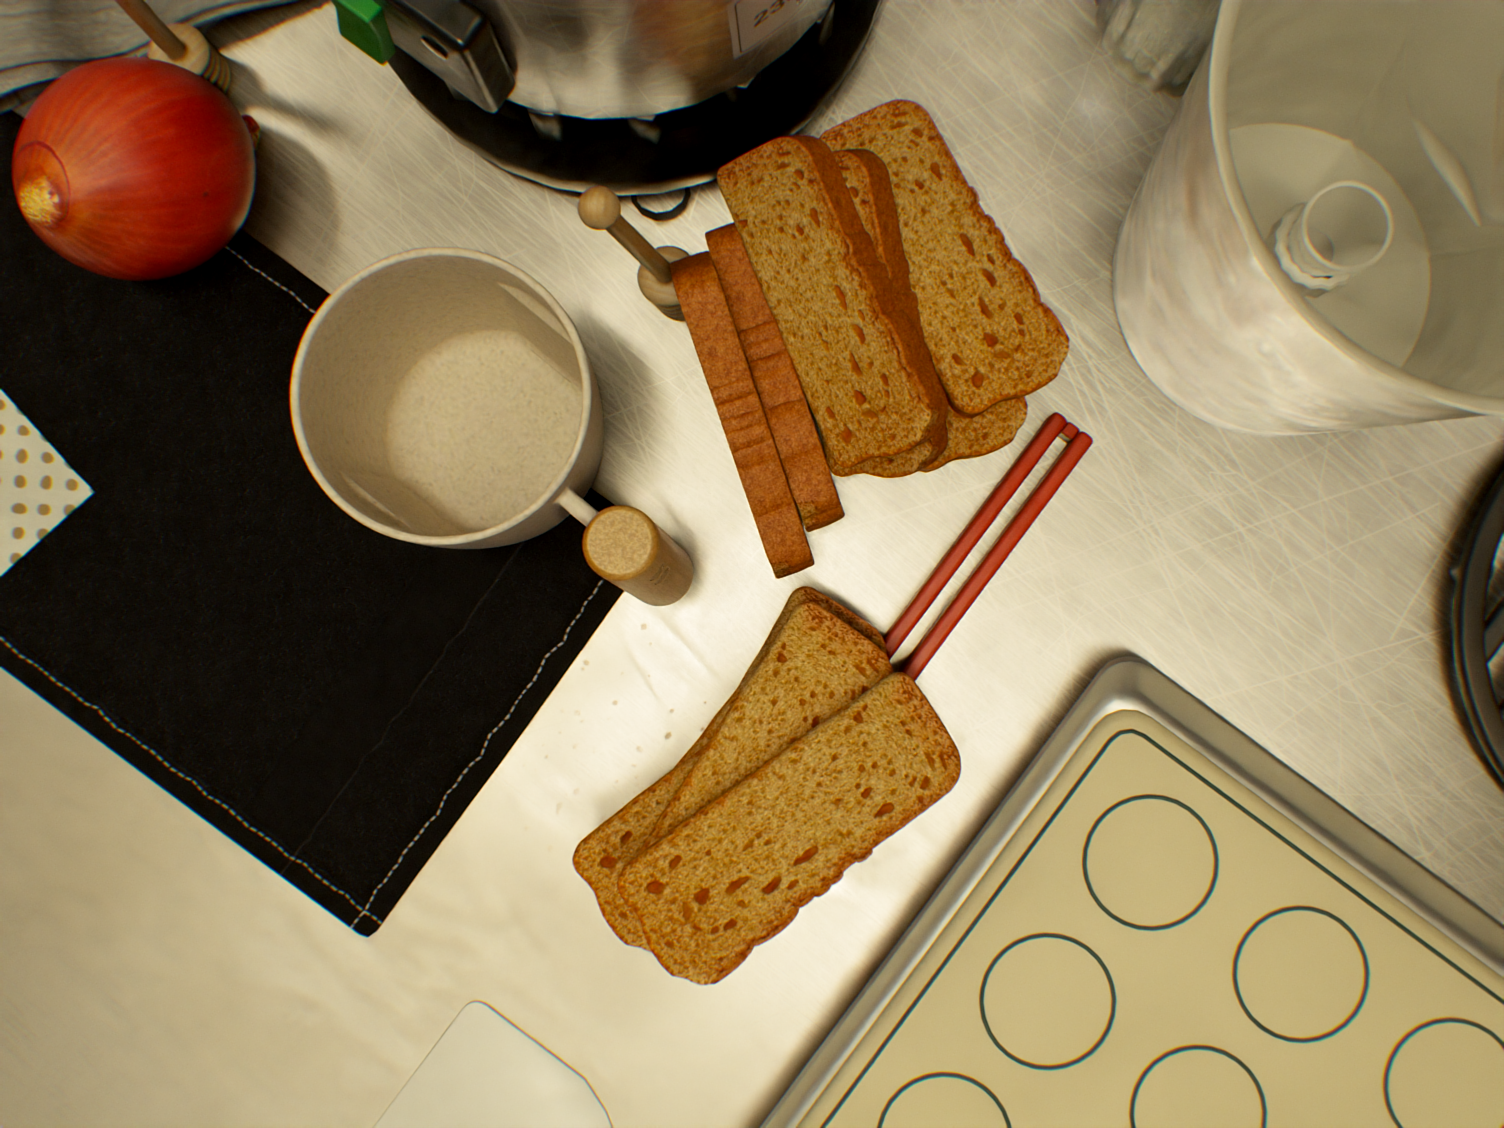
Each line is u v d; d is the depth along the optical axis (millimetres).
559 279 584
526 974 576
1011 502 581
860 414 531
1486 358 513
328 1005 576
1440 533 580
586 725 579
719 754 496
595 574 578
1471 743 578
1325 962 571
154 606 578
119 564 579
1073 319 583
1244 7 445
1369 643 579
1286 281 384
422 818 575
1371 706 578
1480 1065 570
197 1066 575
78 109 510
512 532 492
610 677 580
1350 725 578
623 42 455
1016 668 579
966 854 558
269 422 581
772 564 541
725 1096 574
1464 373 518
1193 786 573
